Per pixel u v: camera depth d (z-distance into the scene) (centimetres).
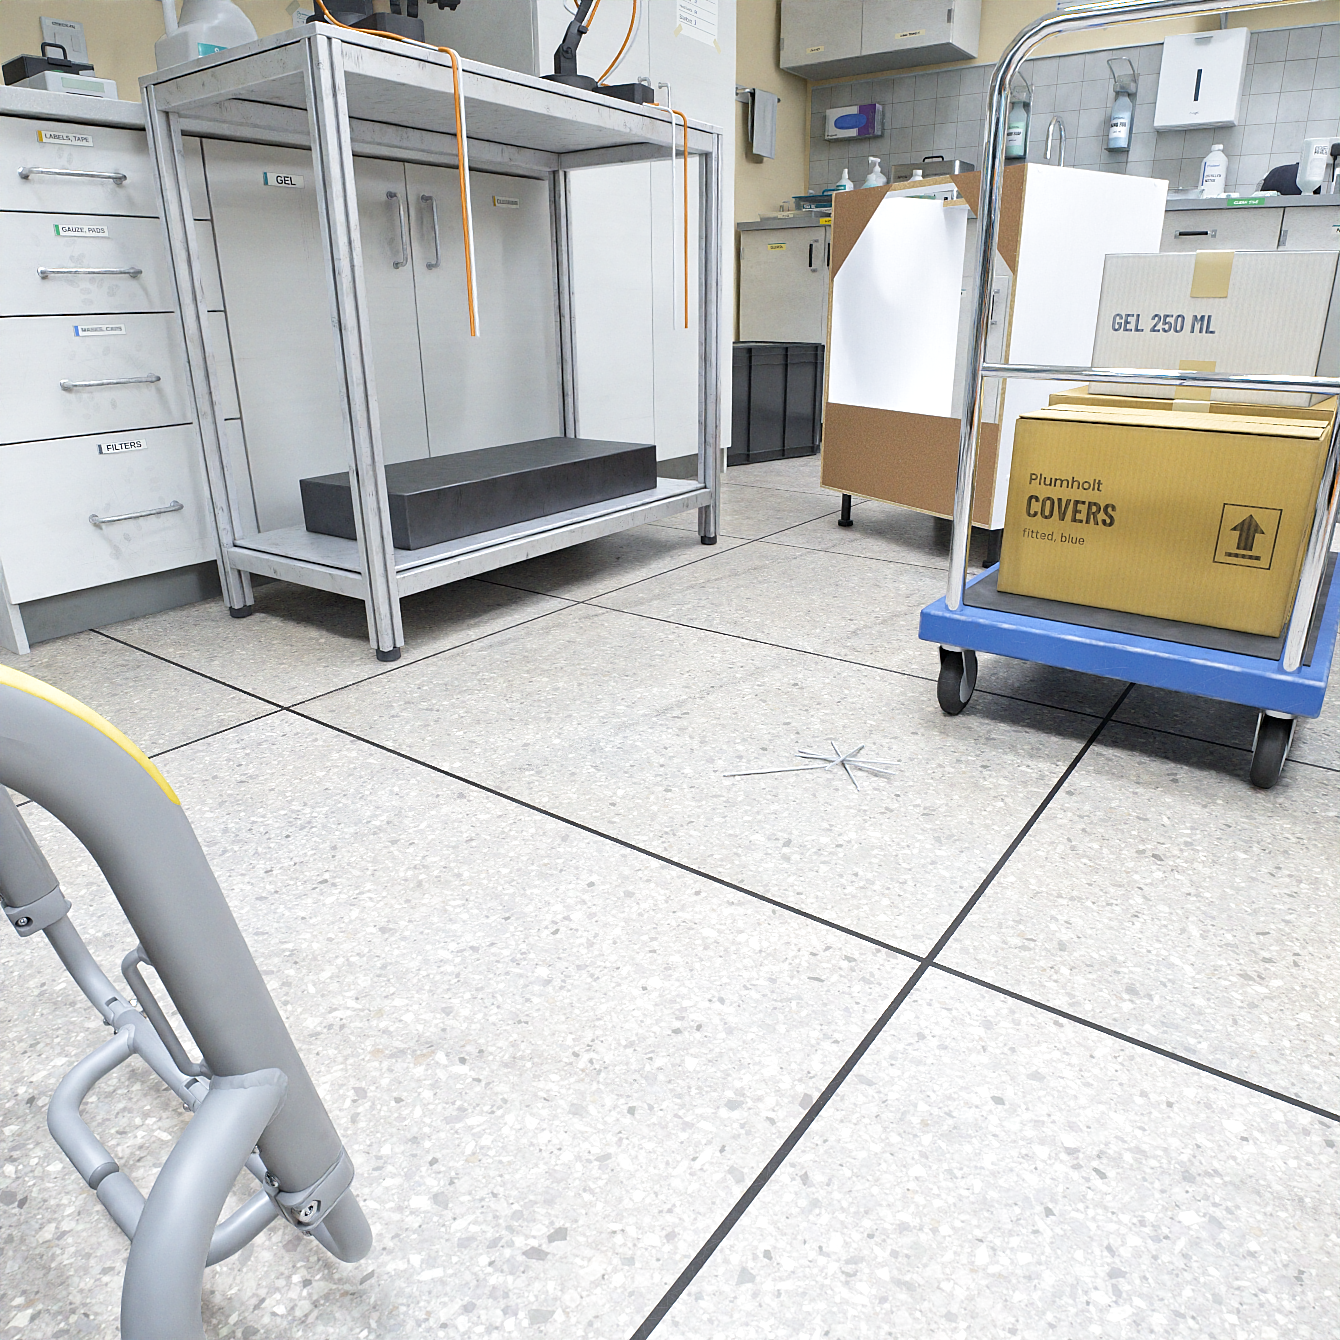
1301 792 113.3
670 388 299.3
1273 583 113.9
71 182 151.6
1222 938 87.0
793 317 397.7
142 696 144.6
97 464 164.7
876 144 411.7
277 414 190.5
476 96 148.4
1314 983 80.8
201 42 178.4
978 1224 59.8
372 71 132.5
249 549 174.8
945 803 111.9
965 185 191.7
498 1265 57.4
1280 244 291.1
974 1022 77.3
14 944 87.0
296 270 187.0
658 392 294.9
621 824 107.9
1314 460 107.6
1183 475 116.2
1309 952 84.8
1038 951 85.8
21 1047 74.5
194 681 150.4
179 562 180.6
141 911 33.3
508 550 175.8
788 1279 56.5
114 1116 68.1
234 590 178.7
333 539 176.9
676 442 307.8
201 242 170.9
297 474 197.0
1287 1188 61.5
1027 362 193.6
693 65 275.5
